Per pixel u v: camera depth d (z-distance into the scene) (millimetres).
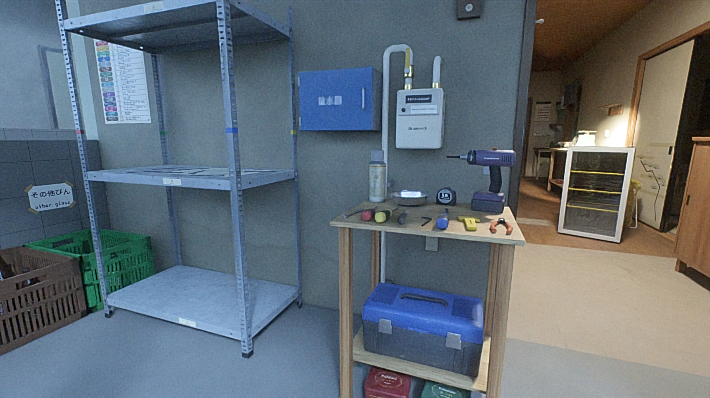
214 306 1564
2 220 1766
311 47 1536
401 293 1216
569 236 3059
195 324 1447
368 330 1140
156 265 2209
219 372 1283
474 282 1459
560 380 1242
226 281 1836
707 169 2008
